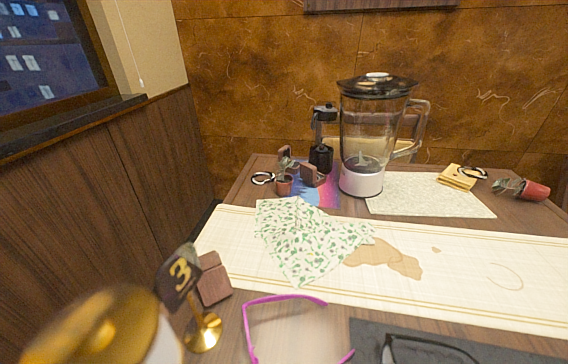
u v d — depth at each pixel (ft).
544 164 4.016
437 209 2.042
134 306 0.574
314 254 1.657
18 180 1.980
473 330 1.245
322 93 4.061
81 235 2.567
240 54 3.966
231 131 4.789
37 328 2.221
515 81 3.466
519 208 2.050
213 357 1.171
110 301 0.585
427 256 1.646
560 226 1.858
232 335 1.253
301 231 1.848
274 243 1.765
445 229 1.855
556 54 3.218
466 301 1.371
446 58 3.470
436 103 3.817
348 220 1.968
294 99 4.205
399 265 1.590
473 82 3.569
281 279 1.521
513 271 1.530
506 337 1.213
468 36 3.288
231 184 5.552
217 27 3.810
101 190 2.760
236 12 3.648
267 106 4.367
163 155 3.813
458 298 1.388
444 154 4.240
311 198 2.236
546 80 3.392
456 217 1.974
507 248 1.686
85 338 0.500
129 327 0.532
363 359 1.138
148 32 3.323
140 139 3.291
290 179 2.276
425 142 4.187
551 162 3.978
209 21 3.785
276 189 2.383
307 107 4.239
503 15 3.105
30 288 2.136
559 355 1.142
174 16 3.840
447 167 2.666
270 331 1.265
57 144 2.251
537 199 2.059
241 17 3.672
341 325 1.282
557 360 1.116
